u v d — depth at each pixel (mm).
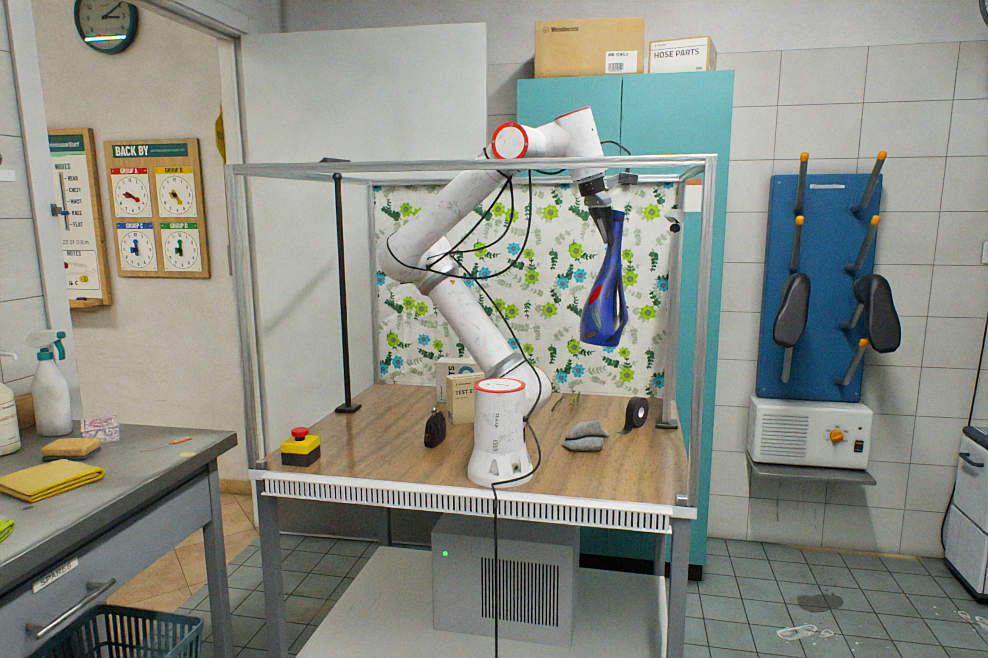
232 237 1421
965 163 2387
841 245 2451
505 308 2121
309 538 2840
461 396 1812
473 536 1783
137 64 2971
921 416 2574
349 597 2020
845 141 2452
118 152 3051
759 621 2258
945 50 2335
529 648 1782
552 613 1774
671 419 1823
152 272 3132
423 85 2412
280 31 2791
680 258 1960
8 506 1202
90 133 3062
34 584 1106
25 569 1044
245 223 2667
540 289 2086
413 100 2428
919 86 2372
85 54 3014
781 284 2519
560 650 1774
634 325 2044
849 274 2464
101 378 3324
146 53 2952
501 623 1813
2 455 1445
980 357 2473
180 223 3049
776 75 2458
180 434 1582
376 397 2090
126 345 3258
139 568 1350
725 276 2626
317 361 2687
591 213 1454
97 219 3123
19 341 1636
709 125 2147
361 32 2415
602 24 2225
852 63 2401
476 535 1786
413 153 2465
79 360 3331
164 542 1422
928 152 2404
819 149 2475
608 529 2666
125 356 3271
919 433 2587
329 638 1827
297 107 2506
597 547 2496
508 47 2633
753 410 2592
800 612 2307
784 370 2477
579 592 2040
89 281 3209
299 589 2460
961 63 2333
